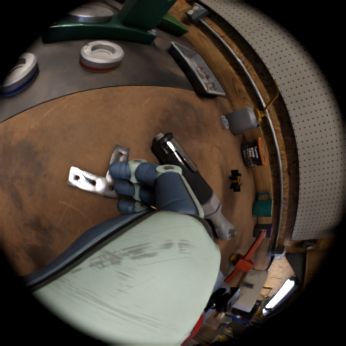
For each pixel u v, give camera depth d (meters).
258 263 0.548
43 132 0.082
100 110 0.129
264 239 0.493
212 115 0.296
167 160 0.155
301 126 0.231
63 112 0.098
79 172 0.105
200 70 0.297
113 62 0.120
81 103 0.113
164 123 0.189
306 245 0.247
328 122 0.122
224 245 0.260
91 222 0.108
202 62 0.301
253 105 0.378
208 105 0.294
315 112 0.159
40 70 0.063
